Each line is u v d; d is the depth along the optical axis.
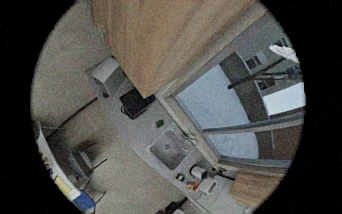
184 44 0.196
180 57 0.270
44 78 0.341
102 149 1.295
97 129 1.368
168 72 0.341
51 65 0.350
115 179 1.186
